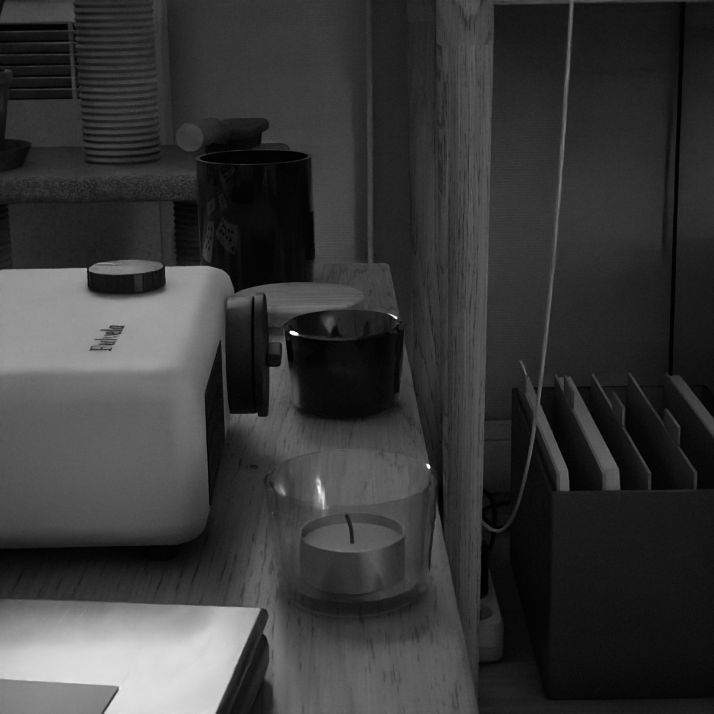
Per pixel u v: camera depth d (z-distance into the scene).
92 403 0.521
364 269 1.069
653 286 1.778
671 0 1.151
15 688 0.407
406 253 1.761
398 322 0.913
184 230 1.449
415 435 0.694
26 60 1.610
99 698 0.401
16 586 0.532
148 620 0.450
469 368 1.221
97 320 0.596
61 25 1.650
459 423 1.234
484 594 1.440
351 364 0.750
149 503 0.531
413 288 1.692
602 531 1.278
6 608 0.460
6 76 1.345
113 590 0.527
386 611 0.506
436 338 1.709
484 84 1.157
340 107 1.714
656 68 1.710
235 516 0.595
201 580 0.534
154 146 1.400
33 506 0.530
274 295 0.913
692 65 1.710
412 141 1.646
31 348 0.554
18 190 1.311
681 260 1.770
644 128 1.728
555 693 1.318
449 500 1.253
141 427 0.524
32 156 1.453
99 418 0.522
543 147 1.731
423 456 0.665
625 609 1.297
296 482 0.633
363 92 1.710
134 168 1.358
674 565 1.286
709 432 1.375
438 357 1.716
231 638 0.437
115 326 0.584
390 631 0.491
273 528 0.582
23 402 0.521
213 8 1.681
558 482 1.270
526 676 1.365
